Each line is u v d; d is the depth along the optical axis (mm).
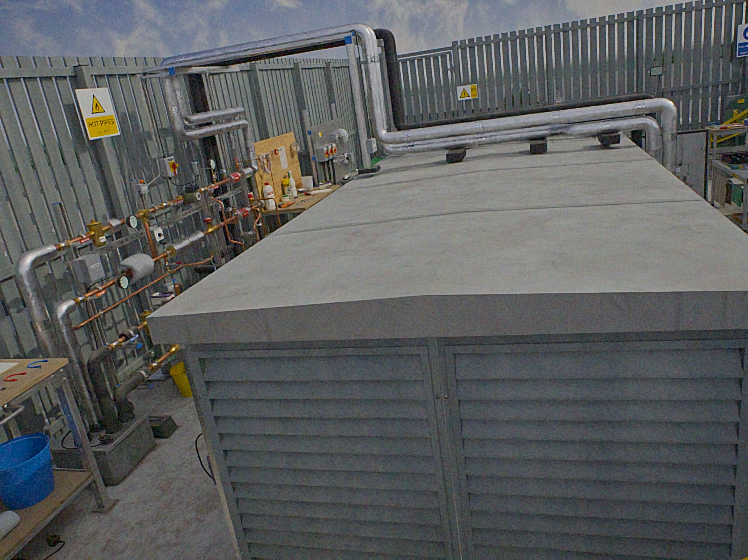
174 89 4033
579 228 1934
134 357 4090
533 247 1793
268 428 1845
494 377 1587
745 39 7794
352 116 9269
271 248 2331
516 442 1665
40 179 3394
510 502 1728
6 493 2604
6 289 3142
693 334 1426
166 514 2820
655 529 1639
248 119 5895
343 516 1889
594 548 1699
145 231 3817
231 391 1834
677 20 7984
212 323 1706
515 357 1586
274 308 1637
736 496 1535
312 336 1638
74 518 2893
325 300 1612
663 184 2408
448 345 1591
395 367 1670
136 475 3166
